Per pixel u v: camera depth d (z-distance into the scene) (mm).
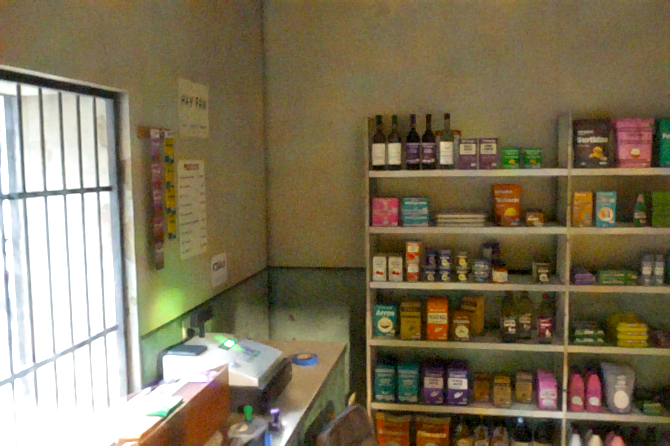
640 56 3590
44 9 1861
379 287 3626
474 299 3729
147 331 2496
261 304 3950
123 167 2371
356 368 4044
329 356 3078
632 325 3419
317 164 3971
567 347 3473
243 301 3617
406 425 3735
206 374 2239
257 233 3870
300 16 3906
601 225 3403
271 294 4099
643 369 3739
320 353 3129
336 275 4013
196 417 2053
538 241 3779
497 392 3584
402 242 3922
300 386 2669
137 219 2416
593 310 3759
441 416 3976
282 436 2180
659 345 3430
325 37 3891
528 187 3762
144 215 2470
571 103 3677
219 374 2253
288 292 4078
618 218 3689
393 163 3564
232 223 3439
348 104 3904
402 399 3681
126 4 2326
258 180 3886
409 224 3580
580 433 3836
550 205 3749
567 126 3388
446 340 3610
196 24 2953
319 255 4021
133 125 2383
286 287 4077
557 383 3691
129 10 2347
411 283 3592
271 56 3960
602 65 3629
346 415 2516
